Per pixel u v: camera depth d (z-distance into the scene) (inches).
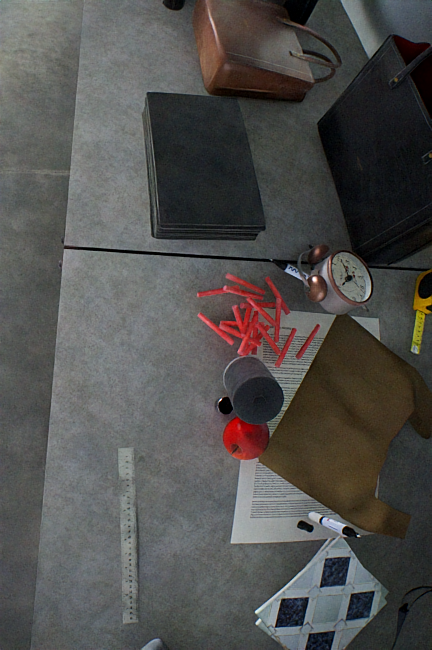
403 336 25.53
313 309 26.65
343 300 24.13
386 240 23.95
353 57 36.43
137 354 25.94
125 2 38.77
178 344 26.11
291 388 24.67
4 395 54.40
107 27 37.19
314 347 25.63
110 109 33.22
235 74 30.46
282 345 25.79
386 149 23.35
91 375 25.51
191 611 19.45
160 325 26.61
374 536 20.25
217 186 27.64
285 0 35.03
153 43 36.30
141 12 38.12
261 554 20.63
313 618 17.96
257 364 22.50
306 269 27.78
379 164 24.20
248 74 30.27
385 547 19.83
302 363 25.26
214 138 29.16
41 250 62.21
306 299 26.94
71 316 26.96
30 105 72.61
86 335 26.47
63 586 20.44
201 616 19.27
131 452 23.59
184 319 26.71
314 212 29.50
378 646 16.82
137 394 24.99
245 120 32.81
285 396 24.49
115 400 24.88
